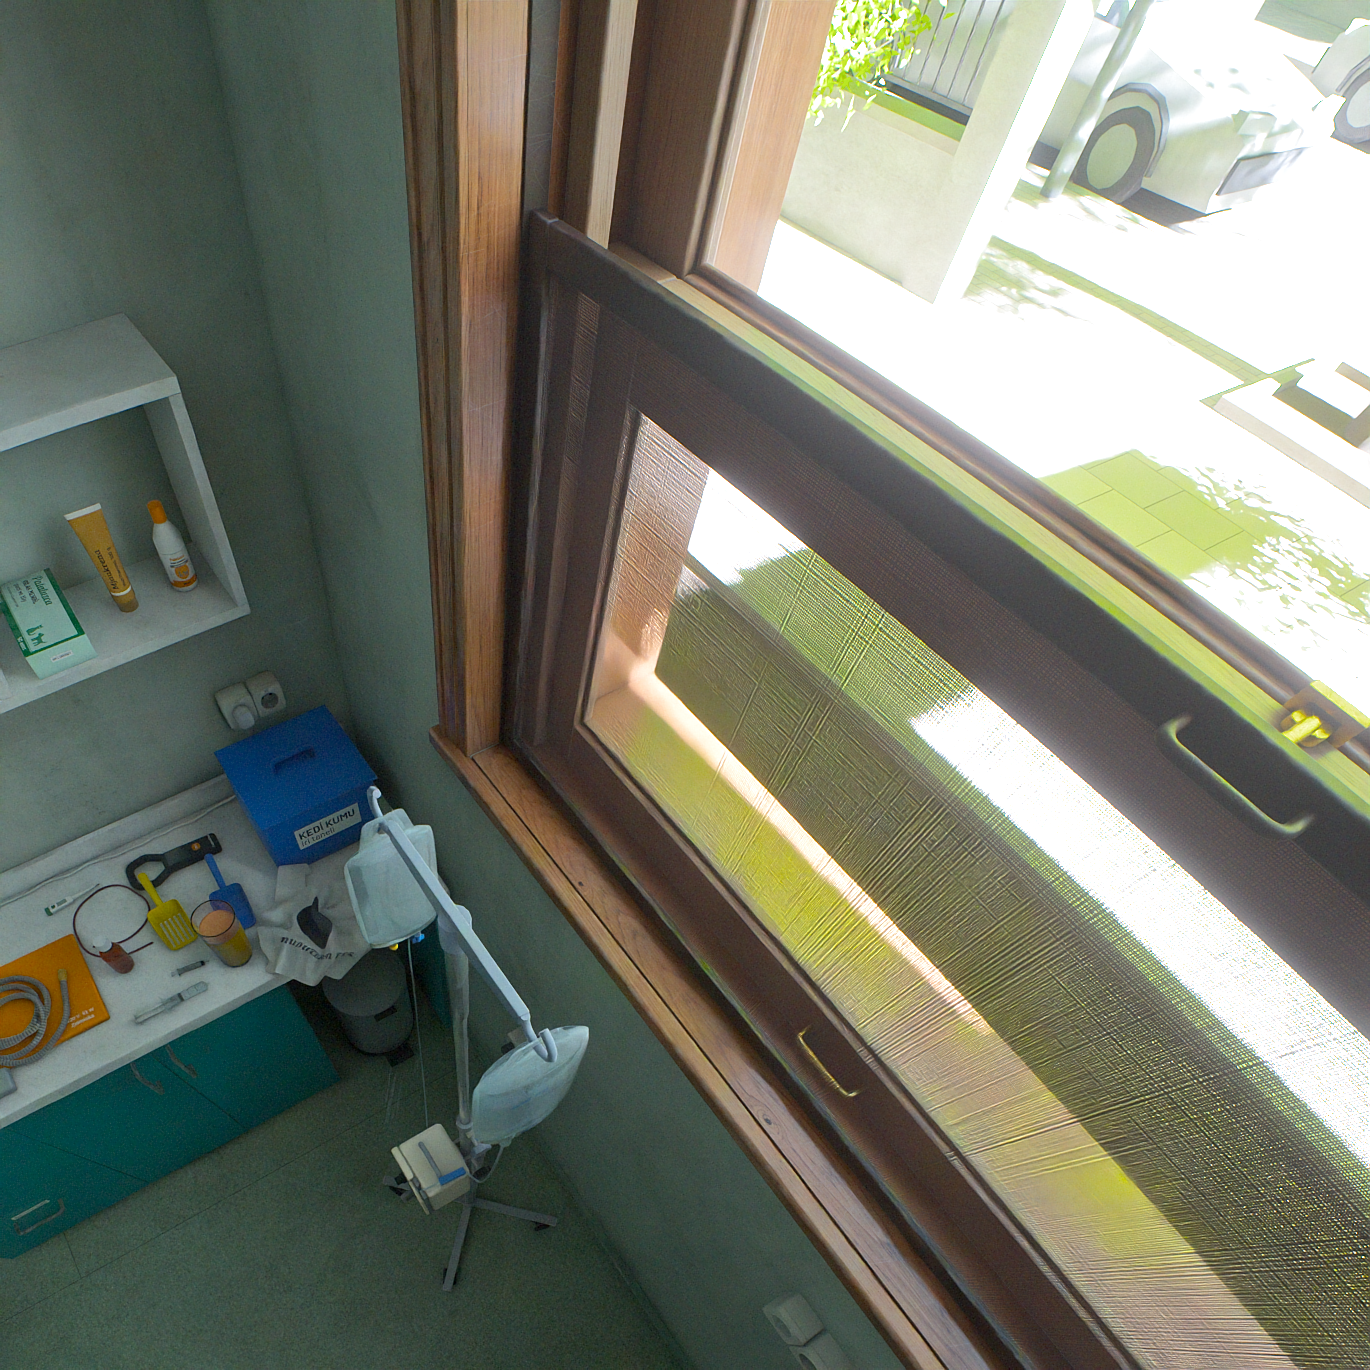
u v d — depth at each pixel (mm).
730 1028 941
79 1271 2072
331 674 1513
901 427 495
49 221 765
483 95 483
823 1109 866
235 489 1112
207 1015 1418
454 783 1252
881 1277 821
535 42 469
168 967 1446
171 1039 1420
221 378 980
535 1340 2006
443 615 924
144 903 1505
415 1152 1292
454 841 1424
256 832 1554
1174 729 352
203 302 899
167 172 781
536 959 1345
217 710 1437
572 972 1211
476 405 673
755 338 541
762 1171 884
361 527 1040
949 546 422
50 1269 2073
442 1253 2096
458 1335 2011
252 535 1186
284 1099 2079
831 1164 872
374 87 550
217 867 1495
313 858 1527
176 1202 2150
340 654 1461
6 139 697
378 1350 1995
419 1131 2237
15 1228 1791
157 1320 2022
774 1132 888
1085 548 446
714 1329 1540
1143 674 369
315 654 1450
